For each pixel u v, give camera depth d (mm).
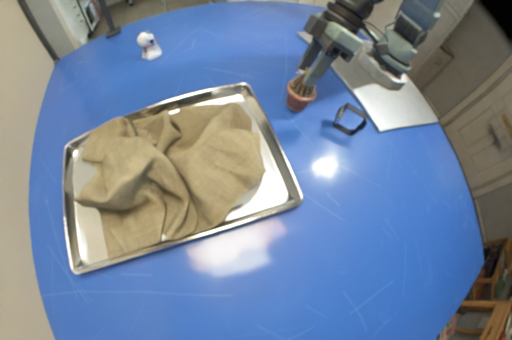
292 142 369
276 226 336
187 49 420
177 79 393
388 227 346
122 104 375
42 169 338
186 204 310
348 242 336
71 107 374
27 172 325
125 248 314
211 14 475
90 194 248
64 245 310
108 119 366
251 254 325
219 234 329
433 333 300
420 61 844
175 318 299
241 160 285
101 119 366
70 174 329
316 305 313
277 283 318
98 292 298
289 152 364
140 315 296
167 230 308
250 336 299
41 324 249
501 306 343
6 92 205
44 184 331
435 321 307
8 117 236
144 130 318
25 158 318
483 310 638
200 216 318
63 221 319
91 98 380
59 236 312
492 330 306
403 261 334
